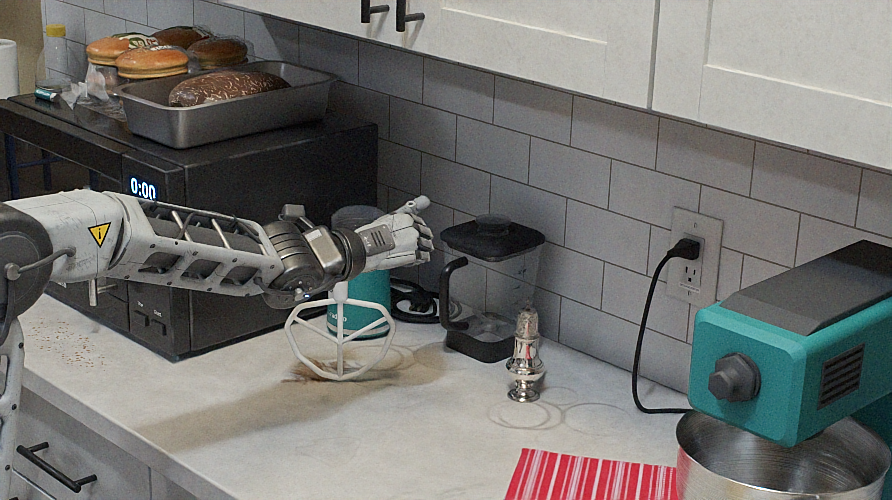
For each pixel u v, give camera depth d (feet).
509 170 7.128
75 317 7.291
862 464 5.007
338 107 7.965
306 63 8.080
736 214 6.210
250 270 5.484
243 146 6.835
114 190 6.805
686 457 4.786
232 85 6.942
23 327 7.156
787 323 4.514
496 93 7.075
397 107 7.617
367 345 7.064
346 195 7.256
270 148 6.838
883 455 4.842
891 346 4.778
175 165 6.542
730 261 6.288
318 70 7.401
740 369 4.487
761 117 4.742
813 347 4.415
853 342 4.579
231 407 6.395
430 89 7.405
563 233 6.961
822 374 4.481
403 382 6.682
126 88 6.973
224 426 6.223
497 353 6.905
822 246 5.937
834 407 4.606
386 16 5.933
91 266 4.854
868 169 5.707
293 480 5.801
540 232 6.918
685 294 6.484
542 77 5.393
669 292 6.548
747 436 5.221
